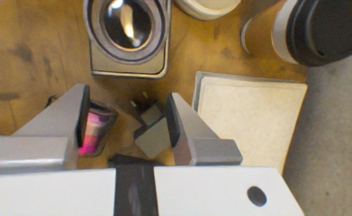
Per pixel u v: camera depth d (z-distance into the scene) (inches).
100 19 5.79
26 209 2.08
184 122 3.98
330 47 6.97
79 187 2.30
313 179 11.62
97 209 2.20
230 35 10.44
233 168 3.00
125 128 10.53
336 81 10.80
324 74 11.38
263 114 11.10
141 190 2.39
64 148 2.81
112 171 2.51
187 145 3.51
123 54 6.10
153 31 6.17
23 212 2.06
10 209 2.06
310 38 6.64
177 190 2.55
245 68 11.10
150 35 6.23
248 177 2.96
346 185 10.19
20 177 2.25
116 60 5.78
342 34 6.97
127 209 2.21
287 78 11.82
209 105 10.26
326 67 11.32
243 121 10.96
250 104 10.77
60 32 8.85
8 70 8.86
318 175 11.37
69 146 2.88
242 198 2.71
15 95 9.14
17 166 2.59
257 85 10.62
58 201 2.18
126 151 10.89
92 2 5.56
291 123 11.65
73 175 2.37
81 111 3.72
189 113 4.25
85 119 3.83
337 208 10.54
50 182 2.28
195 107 10.74
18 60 8.83
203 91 10.06
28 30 8.64
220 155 3.40
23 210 2.07
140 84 10.09
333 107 10.82
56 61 9.09
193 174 2.76
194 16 9.15
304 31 6.62
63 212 2.12
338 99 10.64
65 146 2.84
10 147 2.68
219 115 10.55
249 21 10.03
